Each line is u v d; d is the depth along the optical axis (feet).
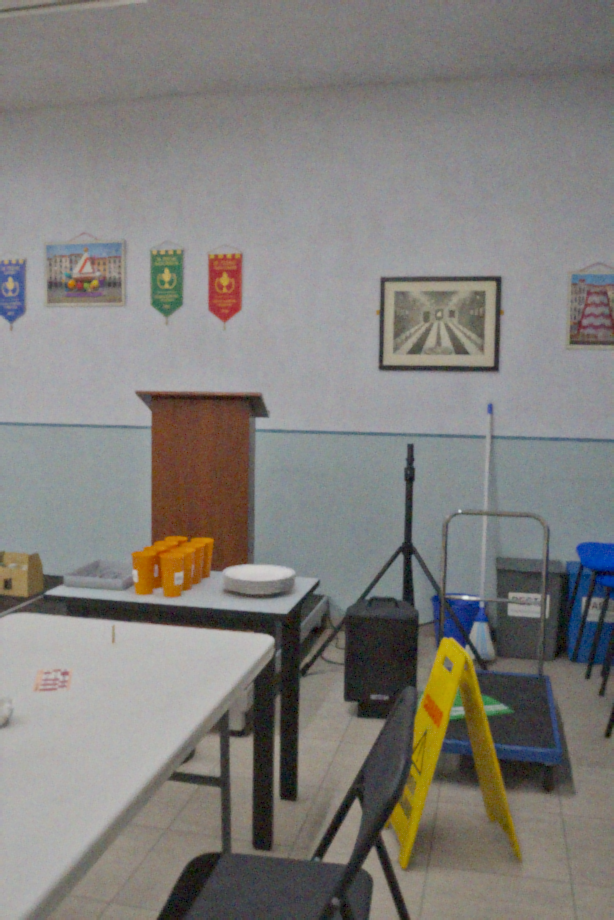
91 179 16.276
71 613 8.438
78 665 6.210
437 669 8.448
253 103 15.445
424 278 14.933
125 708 5.402
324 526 15.768
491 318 14.761
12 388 17.007
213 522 12.578
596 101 14.116
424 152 14.828
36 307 16.748
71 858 3.653
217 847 8.231
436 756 7.876
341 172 15.184
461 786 9.592
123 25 12.585
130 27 12.658
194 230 15.889
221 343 15.942
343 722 11.427
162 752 4.760
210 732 11.020
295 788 9.166
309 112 15.228
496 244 14.678
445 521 11.877
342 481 15.625
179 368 16.169
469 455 15.068
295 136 15.320
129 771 4.513
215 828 8.593
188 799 9.198
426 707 8.444
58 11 10.840
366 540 15.610
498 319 14.702
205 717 5.314
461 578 15.270
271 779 8.098
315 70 14.374
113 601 8.142
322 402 15.595
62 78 14.845
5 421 17.101
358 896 5.000
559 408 14.657
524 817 8.884
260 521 16.041
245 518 12.547
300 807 9.066
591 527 14.688
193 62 14.072
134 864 7.894
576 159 14.266
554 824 8.736
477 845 8.323
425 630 15.464
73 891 7.429
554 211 14.416
